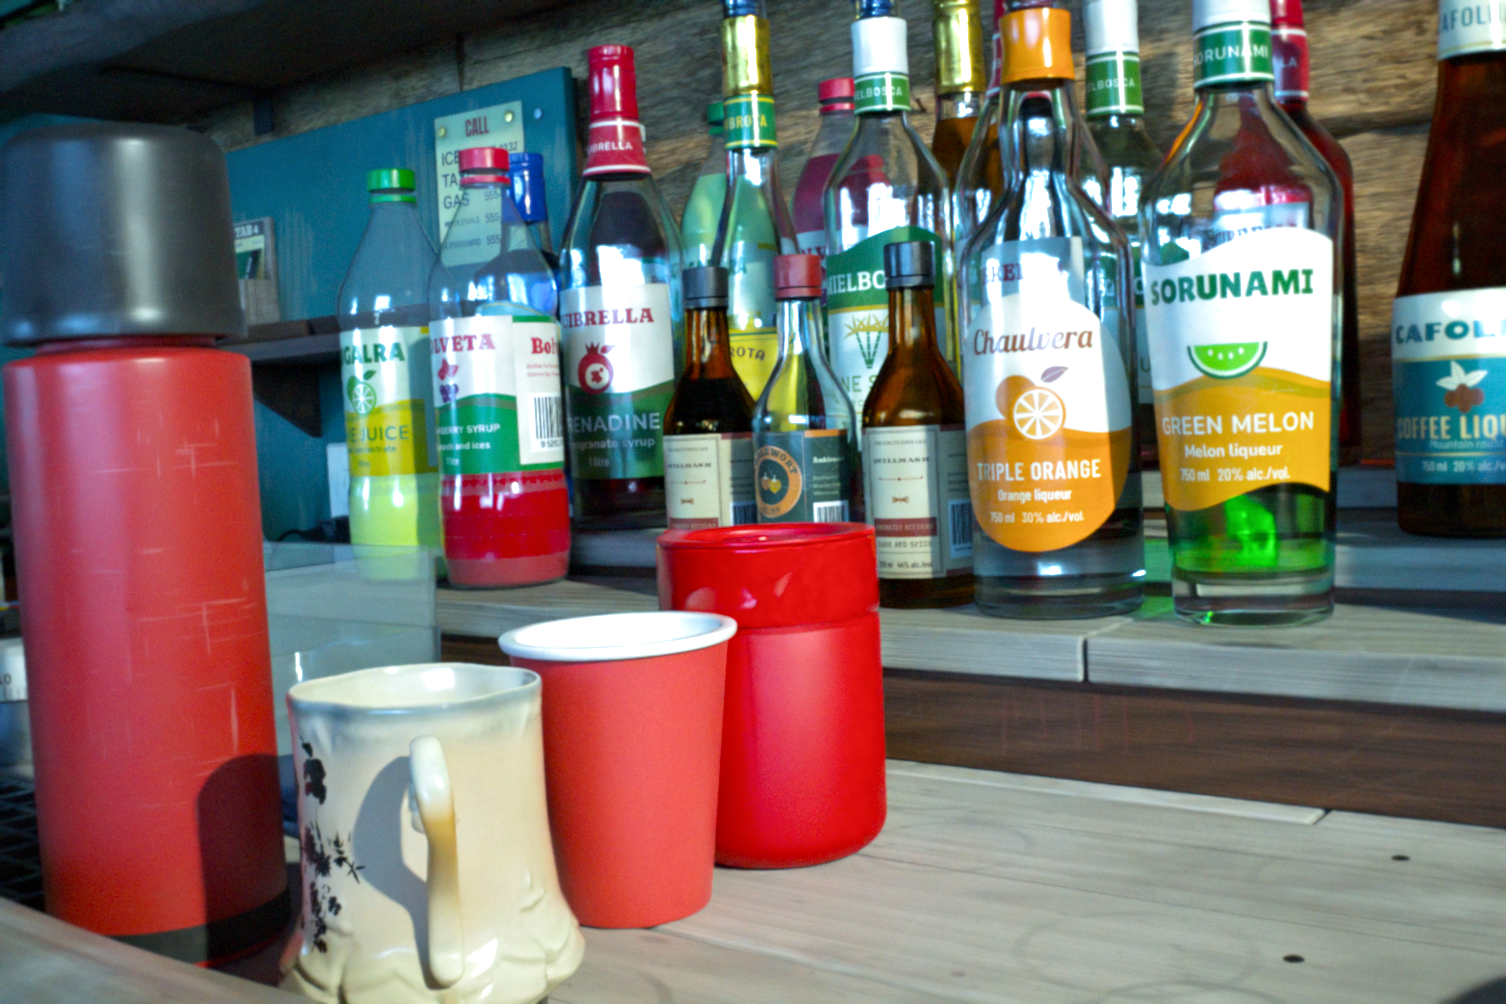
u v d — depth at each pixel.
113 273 0.458
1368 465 0.846
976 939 0.471
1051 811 0.611
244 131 1.610
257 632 0.494
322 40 1.359
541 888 0.415
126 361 0.458
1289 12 0.843
